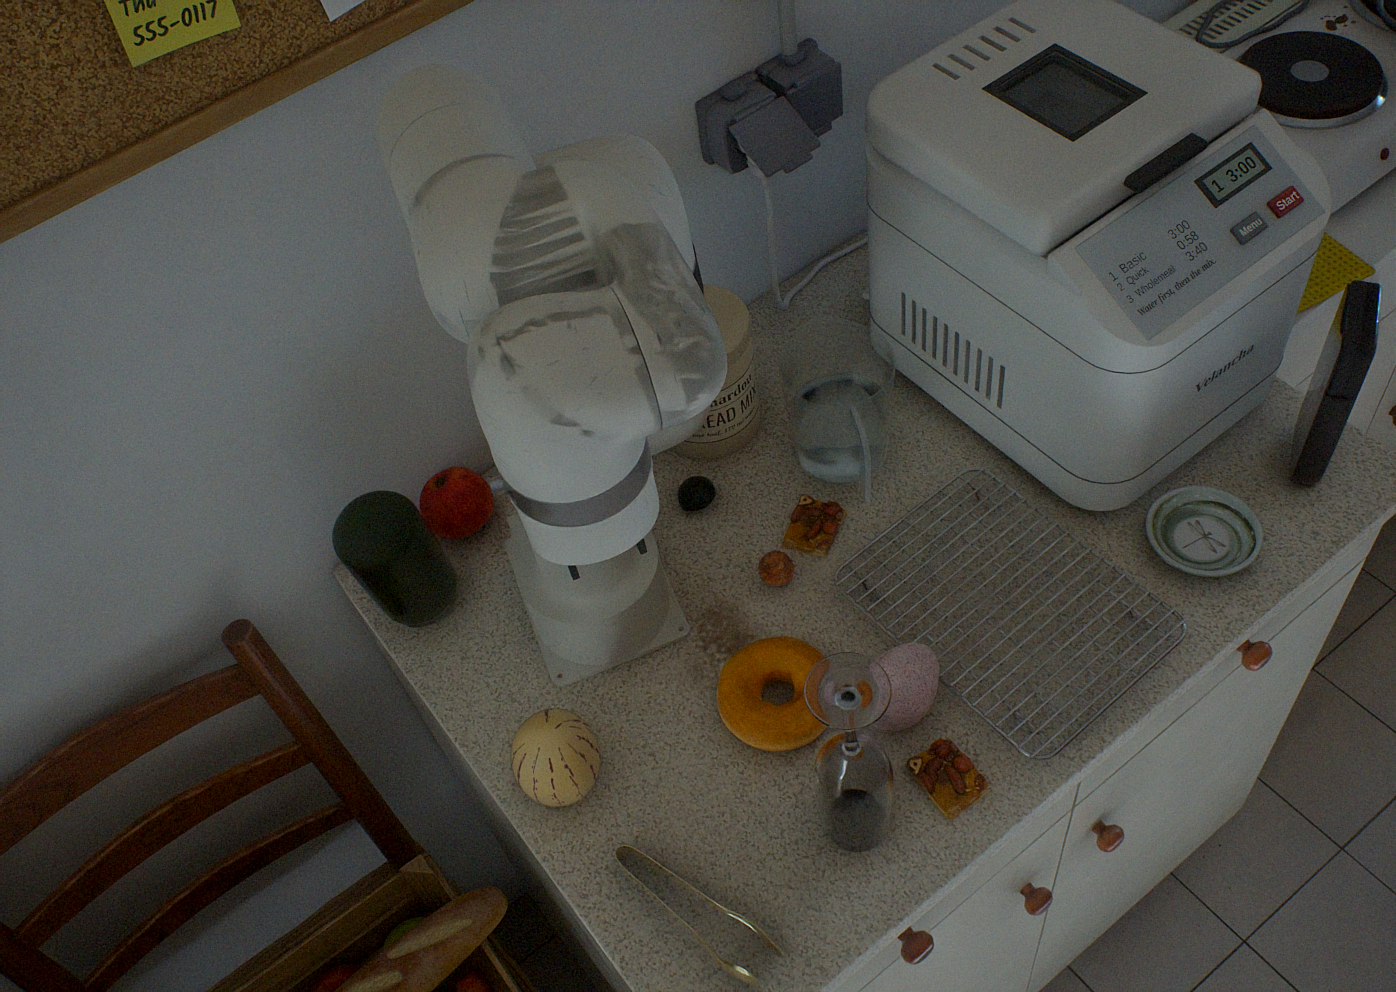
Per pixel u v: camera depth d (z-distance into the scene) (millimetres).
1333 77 1401
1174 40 1099
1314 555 1131
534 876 1363
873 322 1292
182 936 1478
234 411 1081
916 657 1057
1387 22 1446
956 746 1060
